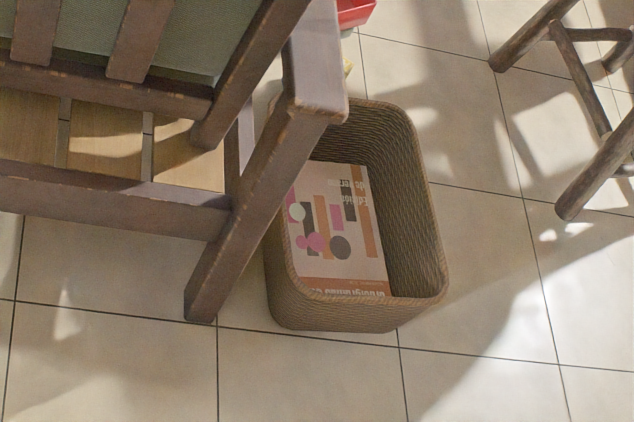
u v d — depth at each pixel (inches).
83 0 39.33
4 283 54.10
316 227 61.35
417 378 58.72
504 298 64.26
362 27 75.09
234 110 45.53
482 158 71.03
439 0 79.89
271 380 55.72
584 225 70.39
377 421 56.24
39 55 42.29
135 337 54.68
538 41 80.93
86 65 43.93
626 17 87.07
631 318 66.68
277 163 42.95
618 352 64.60
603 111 66.60
